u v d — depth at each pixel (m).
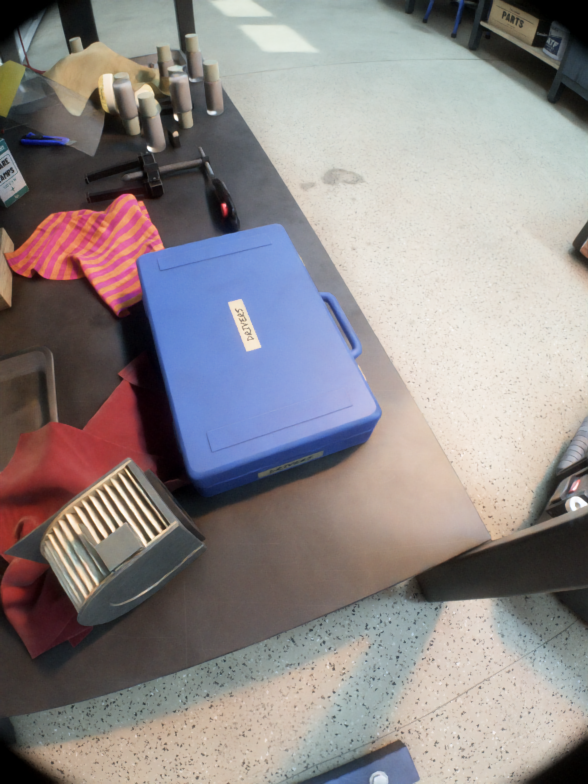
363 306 0.835
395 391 0.527
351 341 0.536
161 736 0.467
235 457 0.397
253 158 0.790
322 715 0.487
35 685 0.347
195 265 0.528
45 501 0.431
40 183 0.745
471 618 0.550
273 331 0.477
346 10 1.938
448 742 0.469
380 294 0.853
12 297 0.592
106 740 0.458
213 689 0.499
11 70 0.634
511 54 1.736
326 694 0.500
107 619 0.342
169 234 0.667
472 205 1.028
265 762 0.457
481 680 0.508
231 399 0.429
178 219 0.687
